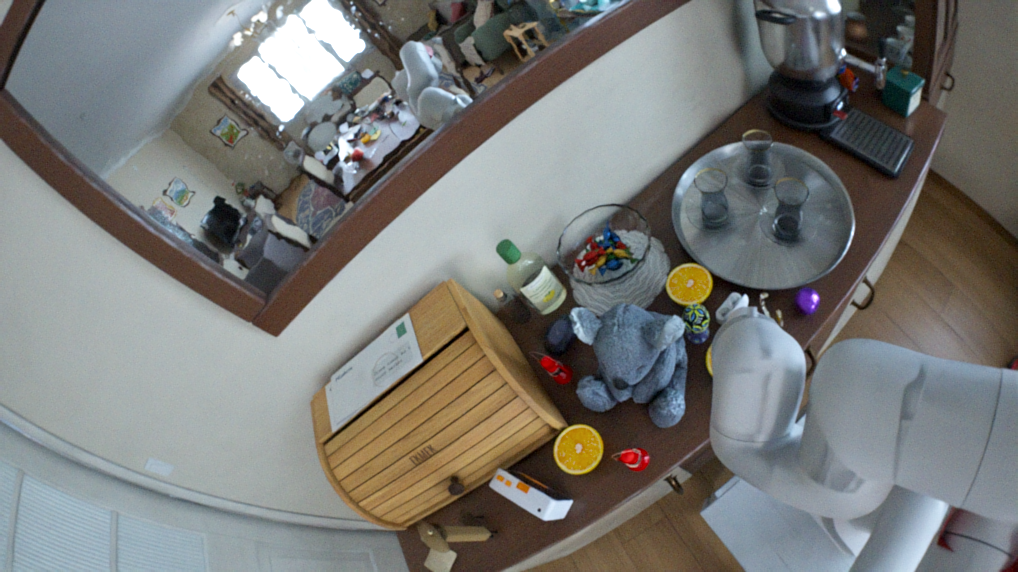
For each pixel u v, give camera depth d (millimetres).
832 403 151
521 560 487
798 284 458
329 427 598
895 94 424
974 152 568
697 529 966
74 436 459
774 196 565
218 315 528
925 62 347
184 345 523
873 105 496
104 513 479
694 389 500
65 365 384
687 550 941
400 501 559
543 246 755
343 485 558
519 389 508
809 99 521
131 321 440
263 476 855
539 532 500
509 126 560
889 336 861
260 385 660
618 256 605
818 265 465
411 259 642
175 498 737
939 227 826
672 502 1065
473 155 568
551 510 448
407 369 565
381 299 667
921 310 798
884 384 122
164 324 480
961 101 519
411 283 674
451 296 603
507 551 504
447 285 622
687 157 725
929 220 870
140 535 544
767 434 213
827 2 335
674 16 524
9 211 203
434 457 537
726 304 507
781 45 464
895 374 119
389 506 561
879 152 446
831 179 497
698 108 688
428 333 586
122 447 560
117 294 402
